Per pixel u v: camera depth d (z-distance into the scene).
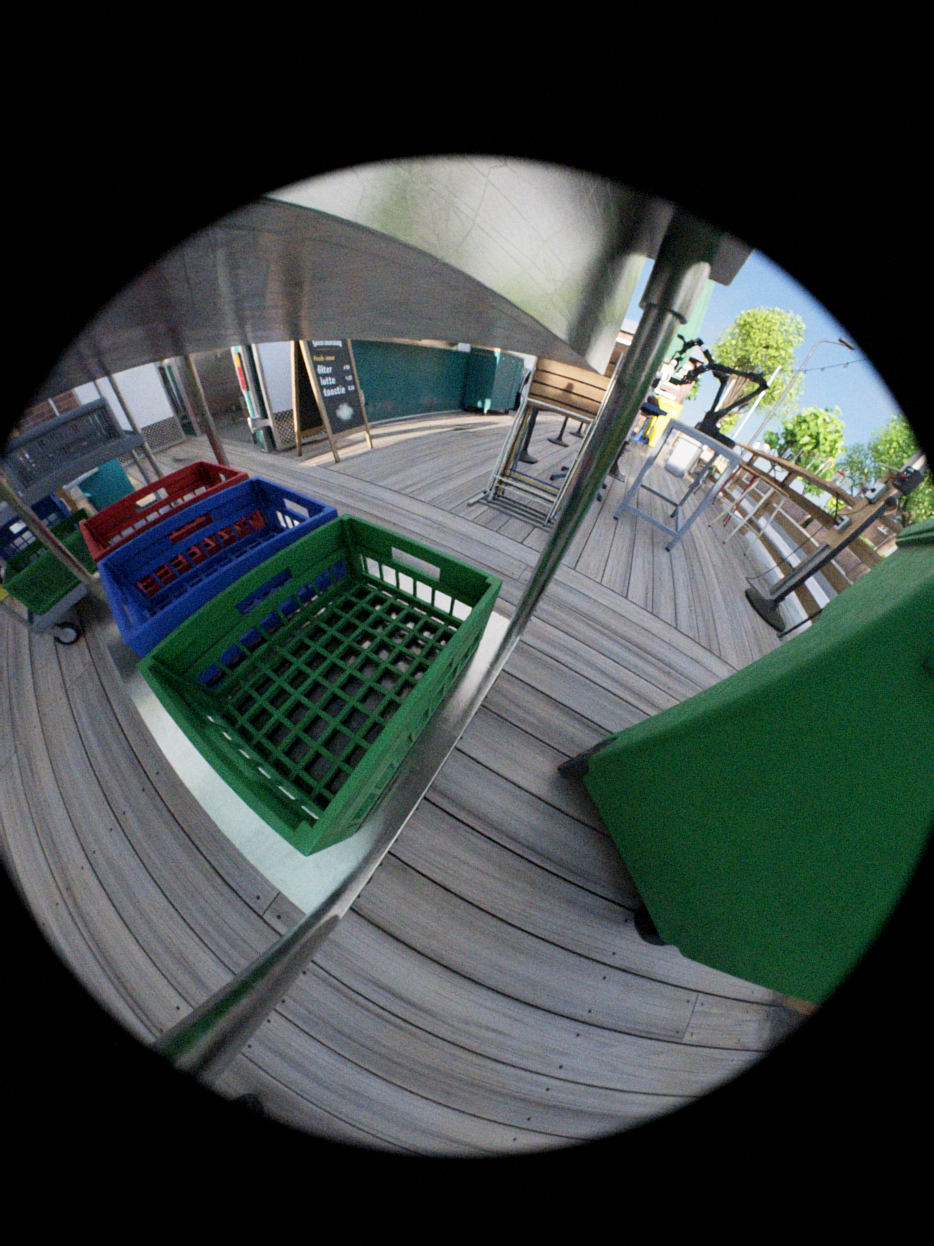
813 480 1.261
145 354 0.085
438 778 0.591
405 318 0.106
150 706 0.341
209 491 0.458
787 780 0.165
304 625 0.489
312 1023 0.267
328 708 0.408
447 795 0.573
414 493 1.347
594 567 1.198
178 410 1.654
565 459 2.339
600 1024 0.308
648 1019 0.305
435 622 0.516
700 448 3.124
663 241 0.076
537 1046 0.284
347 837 0.280
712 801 0.245
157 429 1.471
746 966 0.173
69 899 0.223
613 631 0.964
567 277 0.062
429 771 0.381
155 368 1.115
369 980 0.340
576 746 0.683
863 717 0.105
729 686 0.299
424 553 0.414
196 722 0.228
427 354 2.092
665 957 0.391
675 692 0.845
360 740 0.371
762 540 2.108
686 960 0.381
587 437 1.076
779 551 1.594
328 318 0.102
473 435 2.314
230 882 0.385
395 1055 0.256
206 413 0.514
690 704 0.379
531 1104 0.200
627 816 0.391
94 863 0.295
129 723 0.495
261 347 0.976
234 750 0.254
